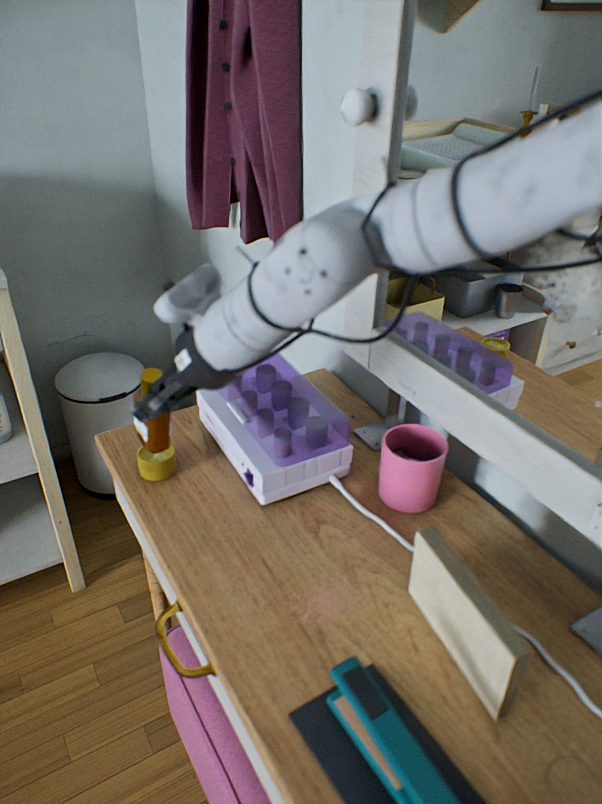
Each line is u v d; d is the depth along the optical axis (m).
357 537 0.845
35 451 1.414
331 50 0.969
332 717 0.634
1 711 1.410
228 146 1.190
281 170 1.102
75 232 1.809
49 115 1.631
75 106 1.651
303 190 1.150
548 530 0.847
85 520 1.912
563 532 0.825
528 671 0.683
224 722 0.941
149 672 1.495
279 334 0.577
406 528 0.861
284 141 1.081
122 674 1.489
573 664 0.691
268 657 0.693
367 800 0.570
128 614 1.630
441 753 0.606
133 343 2.080
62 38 1.563
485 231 0.426
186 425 1.053
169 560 0.807
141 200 1.861
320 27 0.977
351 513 0.884
